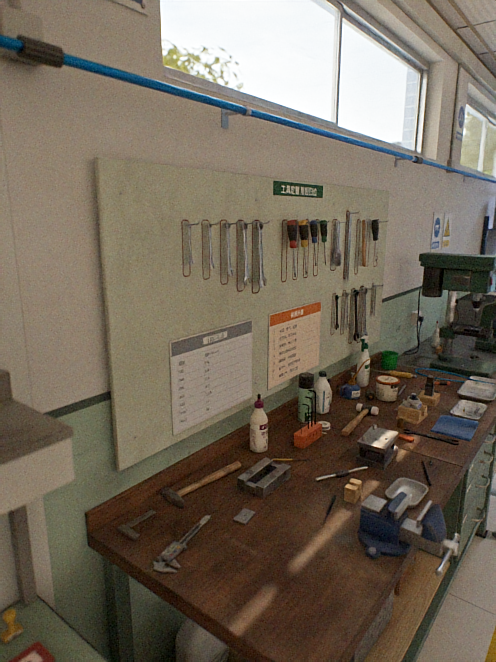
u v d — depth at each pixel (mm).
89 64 984
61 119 1053
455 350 3197
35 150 1017
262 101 1756
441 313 3742
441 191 3291
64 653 994
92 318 1192
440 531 1132
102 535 1257
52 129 1040
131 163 1175
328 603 1036
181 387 1431
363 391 2301
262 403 1674
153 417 1361
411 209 2876
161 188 1262
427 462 1635
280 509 1370
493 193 4591
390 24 2406
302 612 1013
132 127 1204
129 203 1187
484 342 3187
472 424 1893
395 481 1471
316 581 1099
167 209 1289
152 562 1159
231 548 1208
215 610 1018
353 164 2191
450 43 2853
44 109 1020
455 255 2641
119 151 1184
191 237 1377
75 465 1215
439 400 2182
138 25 1175
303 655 913
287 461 1640
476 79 3533
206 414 1544
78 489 1233
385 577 1112
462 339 3487
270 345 1786
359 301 2380
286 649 926
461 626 1979
